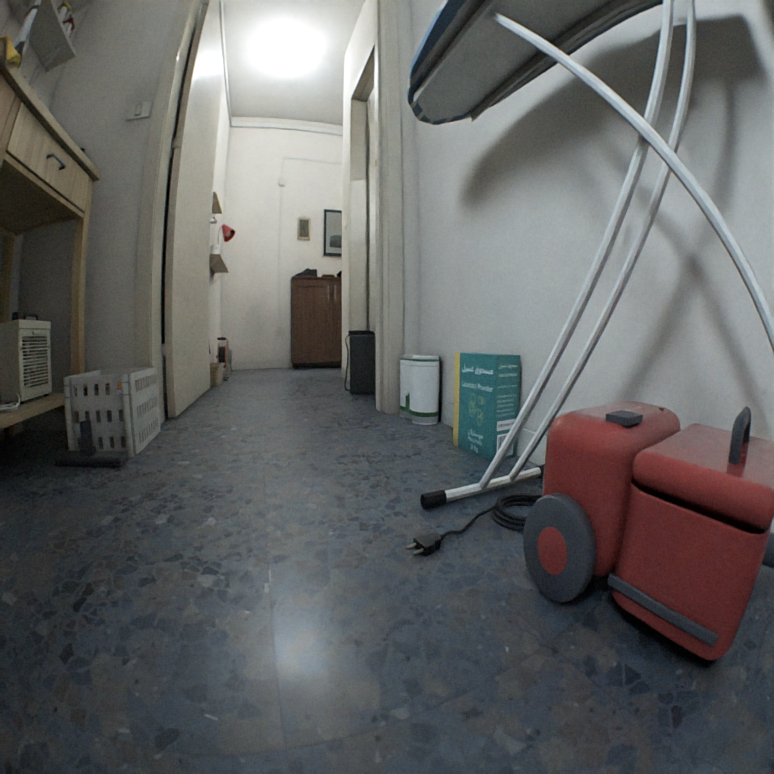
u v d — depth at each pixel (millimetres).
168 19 1000
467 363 977
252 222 3887
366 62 2145
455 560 477
